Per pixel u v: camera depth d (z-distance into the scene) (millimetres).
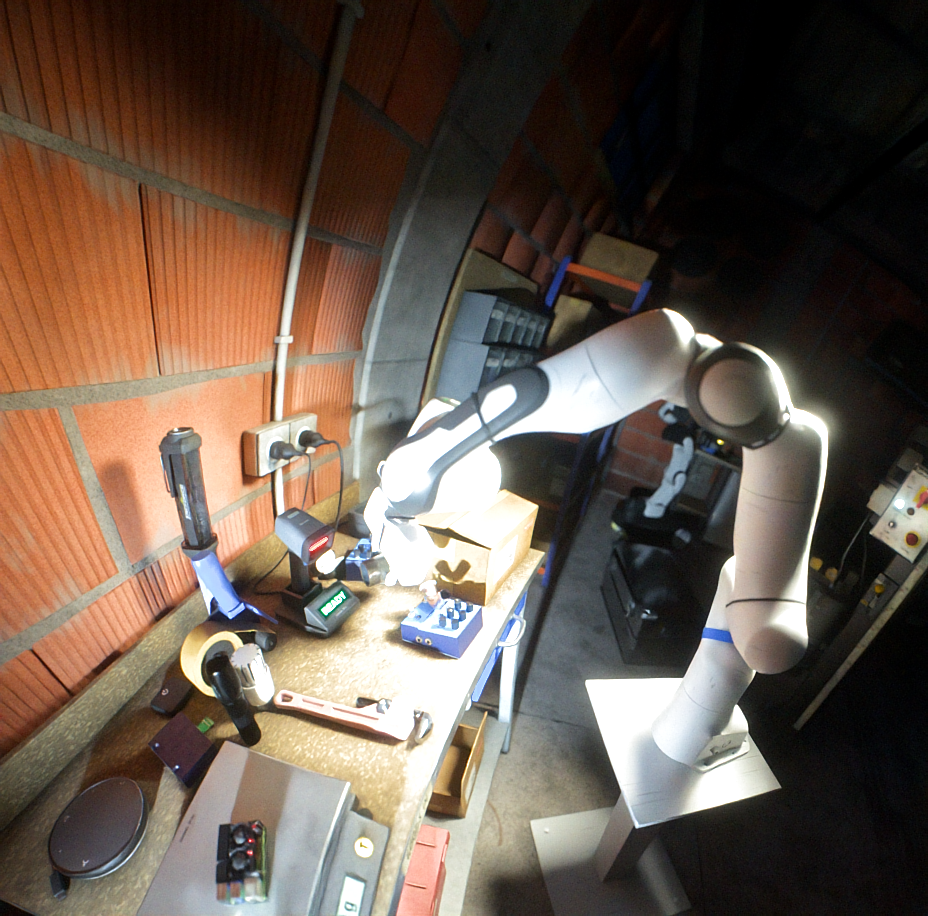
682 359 346
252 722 258
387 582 486
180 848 114
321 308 270
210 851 142
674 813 651
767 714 2229
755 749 870
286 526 323
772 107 1227
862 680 3289
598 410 369
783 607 517
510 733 1310
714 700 667
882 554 4995
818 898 1508
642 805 633
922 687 3891
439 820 876
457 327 727
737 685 655
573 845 1214
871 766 2411
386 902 279
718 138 1254
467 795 928
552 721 1571
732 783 765
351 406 523
